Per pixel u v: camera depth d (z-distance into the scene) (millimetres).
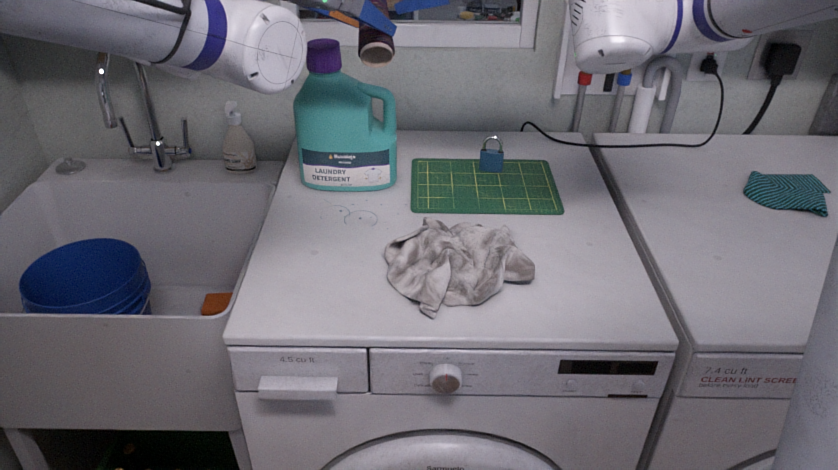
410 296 1001
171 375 1222
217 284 1668
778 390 1001
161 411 1293
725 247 1144
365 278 1062
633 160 1412
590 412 1041
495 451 1059
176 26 633
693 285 1055
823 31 1427
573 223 1204
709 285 1056
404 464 1052
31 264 1368
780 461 486
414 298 992
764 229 1193
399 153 1429
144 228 1580
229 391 1256
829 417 429
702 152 1447
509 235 1118
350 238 1156
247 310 994
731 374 981
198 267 1640
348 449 1115
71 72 1498
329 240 1151
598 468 1126
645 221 1212
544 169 1369
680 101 1526
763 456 1116
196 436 1816
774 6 679
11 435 1372
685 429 1063
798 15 664
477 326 969
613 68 876
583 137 1510
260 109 1547
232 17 692
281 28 713
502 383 997
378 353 962
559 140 1475
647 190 1306
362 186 1282
